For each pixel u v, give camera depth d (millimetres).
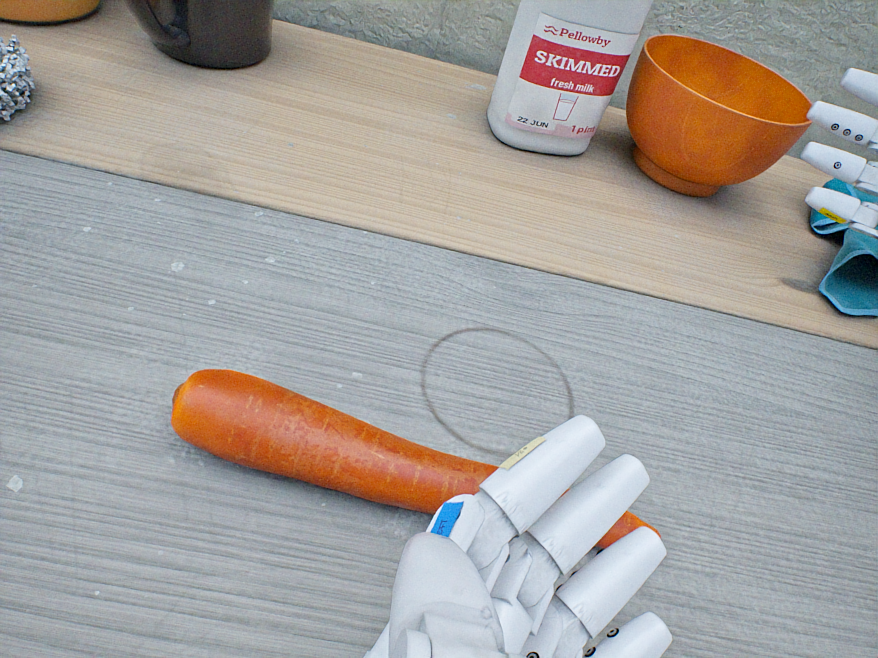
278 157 325
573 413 249
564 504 143
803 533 234
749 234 384
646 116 367
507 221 332
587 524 139
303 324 249
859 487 257
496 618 73
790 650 200
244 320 244
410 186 334
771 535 230
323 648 170
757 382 288
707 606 204
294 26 441
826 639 205
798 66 462
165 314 237
